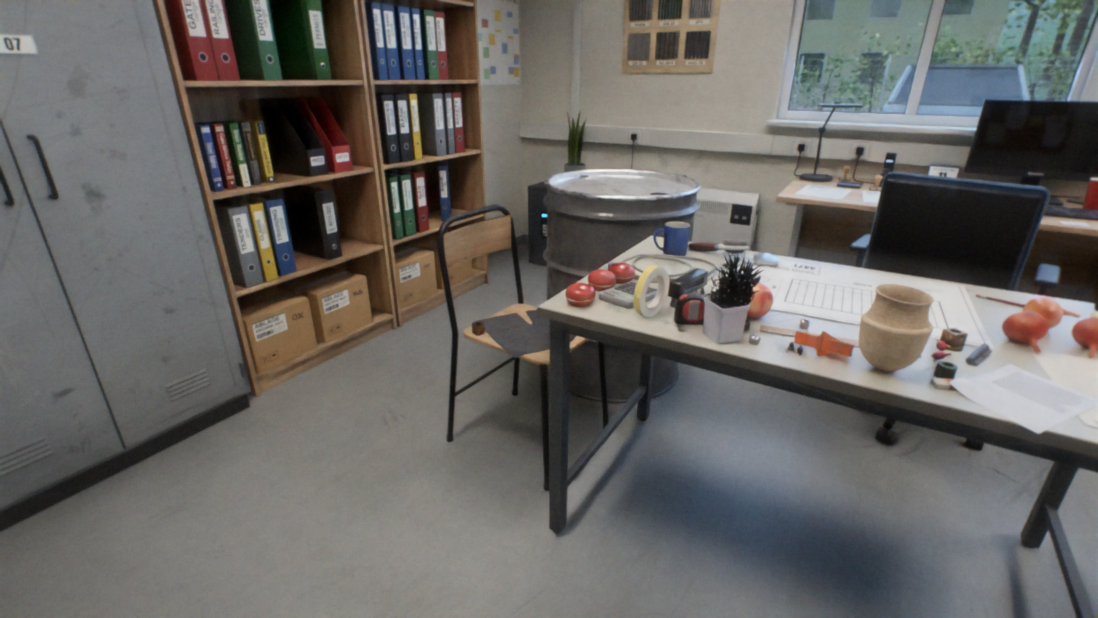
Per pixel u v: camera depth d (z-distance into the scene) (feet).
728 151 10.957
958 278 5.700
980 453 6.495
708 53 10.639
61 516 5.477
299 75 7.551
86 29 4.932
